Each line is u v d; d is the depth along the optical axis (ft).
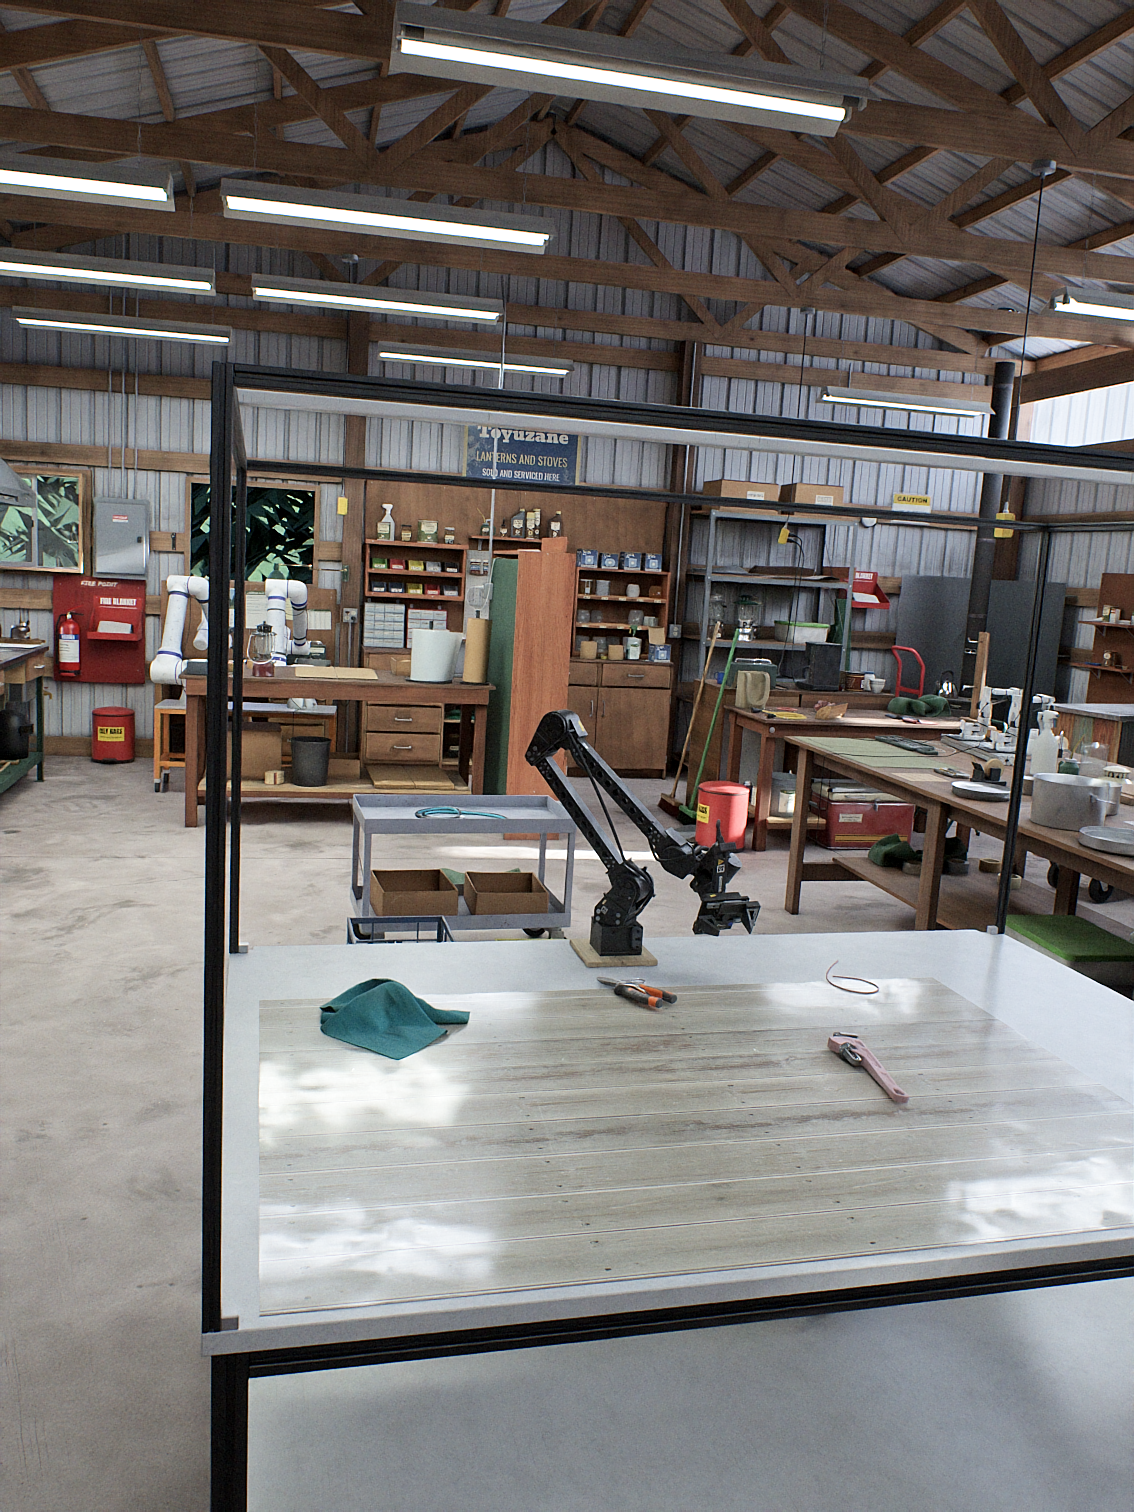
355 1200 5.155
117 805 23.621
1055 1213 5.386
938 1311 7.377
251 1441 5.949
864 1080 6.730
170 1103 11.155
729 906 7.983
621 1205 5.247
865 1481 5.925
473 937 16.676
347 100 22.861
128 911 16.887
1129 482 5.758
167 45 19.717
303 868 19.766
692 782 26.355
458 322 29.102
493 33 9.090
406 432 29.272
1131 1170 5.834
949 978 8.600
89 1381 7.372
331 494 29.131
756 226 20.146
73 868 18.913
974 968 8.862
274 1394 6.297
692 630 31.606
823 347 30.789
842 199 27.202
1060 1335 7.198
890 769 15.878
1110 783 13.750
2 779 22.264
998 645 32.789
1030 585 31.402
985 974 8.737
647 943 9.003
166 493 28.298
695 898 19.380
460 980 7.964
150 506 28.268
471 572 29.753
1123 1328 7.300
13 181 13.529
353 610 28.974
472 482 8.108
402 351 23.600
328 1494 5.640
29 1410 7.087
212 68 21.109
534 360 24.332
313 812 24.074
